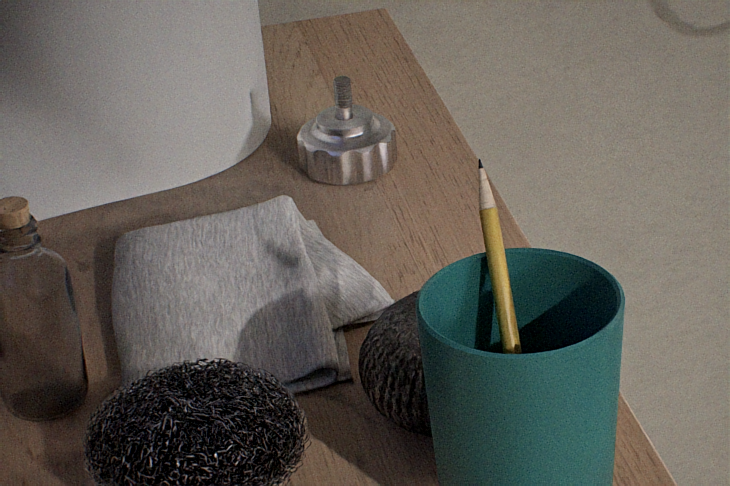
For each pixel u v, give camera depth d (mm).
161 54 989
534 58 1308
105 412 786
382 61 1155
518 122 1331
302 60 1163
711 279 1442
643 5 1309
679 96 1353
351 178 1018
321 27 1204
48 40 977
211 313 877
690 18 1323
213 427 768
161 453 772
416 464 804
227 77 1022
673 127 1365
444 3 1270
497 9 1282
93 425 791
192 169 1027
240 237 937
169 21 984
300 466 807
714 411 1508
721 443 1527
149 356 861
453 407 714
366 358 821
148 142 1008
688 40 1332
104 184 1013
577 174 1365
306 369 851
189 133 1017
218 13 1004
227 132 1034
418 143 1059
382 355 810
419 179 1022
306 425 796
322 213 994
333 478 798
